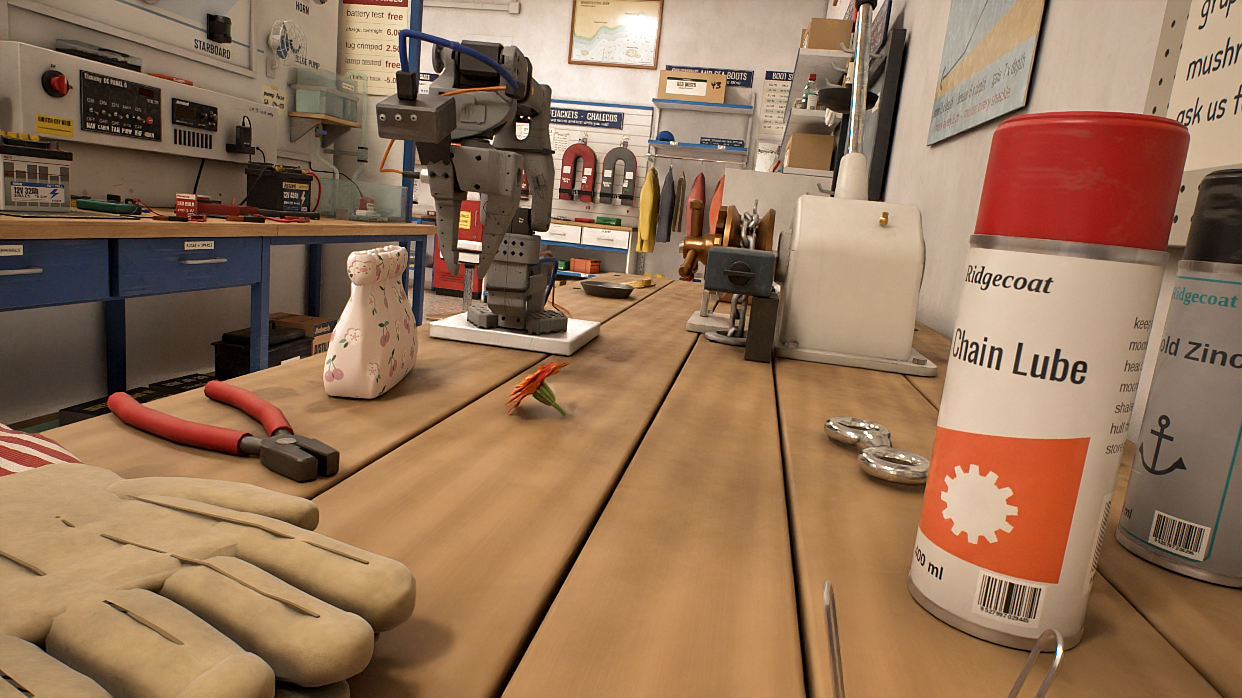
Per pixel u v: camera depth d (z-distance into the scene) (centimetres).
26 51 192.9
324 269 371.2
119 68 220.7
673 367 74.3
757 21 682.3
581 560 31.0
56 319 232.5
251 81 290.7
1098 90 82.3
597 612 27.1
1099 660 27.4
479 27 732.1
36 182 174.0
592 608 27.3
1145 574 35.7
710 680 23.7
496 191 54.5
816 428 56.3
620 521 35.4
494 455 42.9
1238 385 34.0
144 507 24.4
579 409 54.8
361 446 42.0
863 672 25.1
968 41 138.8
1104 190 24.8
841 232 87.5
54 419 226.5
